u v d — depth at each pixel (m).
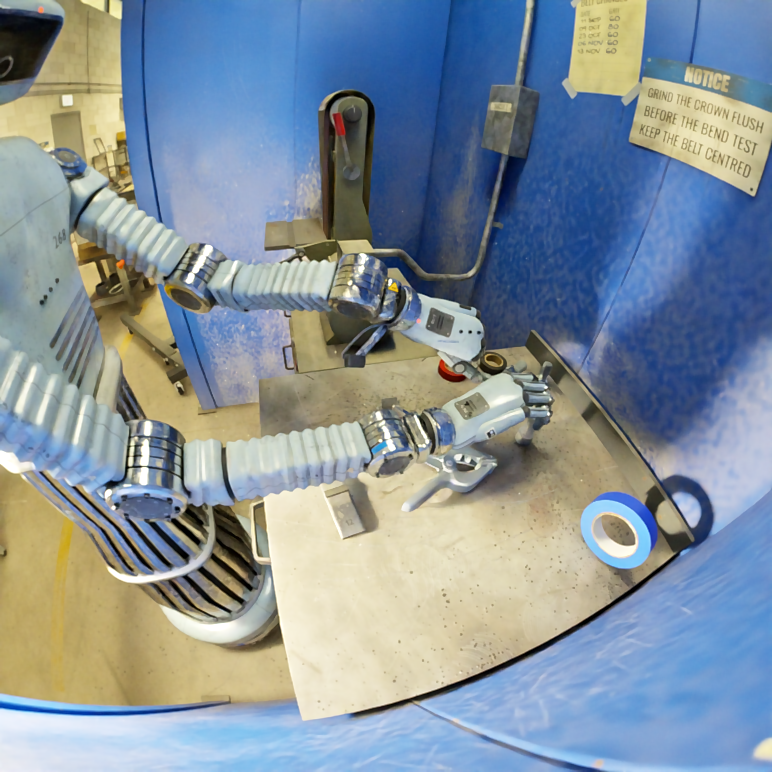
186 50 0.634
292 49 0.750
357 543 0.450
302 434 0.396
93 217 0.351
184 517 0.560
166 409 1.673
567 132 0.550
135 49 0.550
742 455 0.333
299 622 0.362
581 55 0.421
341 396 0.653
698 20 0.172
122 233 0.386
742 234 0.286
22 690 0.467
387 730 0.204
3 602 0.699
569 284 0.670
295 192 1.120
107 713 0.271
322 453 0.381
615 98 0.406
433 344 0.486
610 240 0.537
